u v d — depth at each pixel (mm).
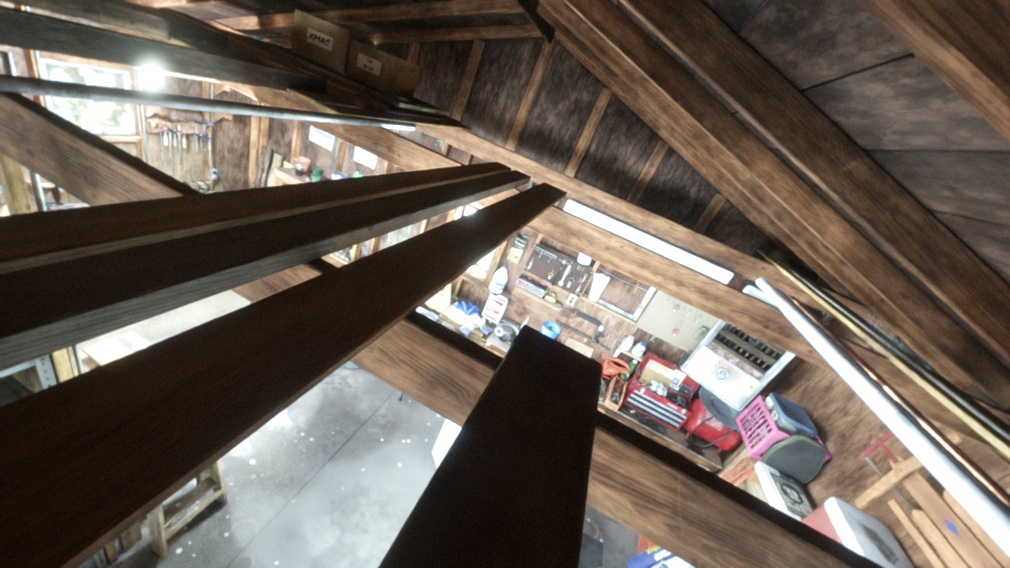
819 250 1870
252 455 2802
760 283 1669
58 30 1014
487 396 424
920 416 927
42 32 991
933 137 582
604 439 505
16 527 219
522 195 1502
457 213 3836
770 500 2110
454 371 557
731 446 3170
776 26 663
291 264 558
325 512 2647
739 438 3142
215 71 1414
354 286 549
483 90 3386
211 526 2355
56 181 751
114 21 1597
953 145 562
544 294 3686
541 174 2770
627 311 3628
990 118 327
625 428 520
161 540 2073
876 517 1870
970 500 643
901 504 1795
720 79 831
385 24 3257
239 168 4415
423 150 1742
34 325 309
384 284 582
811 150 819
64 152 708
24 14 951
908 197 790
